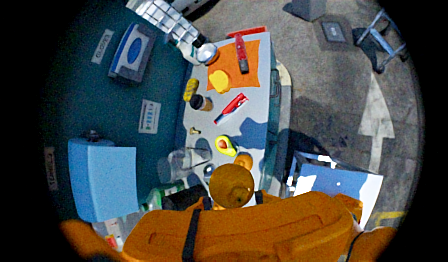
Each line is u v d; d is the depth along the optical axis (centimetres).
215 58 55.3
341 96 99.0
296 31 123.0
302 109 119.0
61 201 15.1
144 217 9.4
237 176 15.4
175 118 65.5
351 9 80.2
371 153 78.5
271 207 10.4
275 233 7.2
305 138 115.6
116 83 35.0
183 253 5.1
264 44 47.3
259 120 46.3
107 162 23.8
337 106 101.1
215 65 58.2
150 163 52.7
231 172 15.9
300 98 120.5
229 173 15.8
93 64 25.0
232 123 51.3
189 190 47.5
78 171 16.9
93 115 28.7
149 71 47.2
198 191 49.5
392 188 57.9
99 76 28.3
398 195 51.0
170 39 43.6
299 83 121.5
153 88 50.9
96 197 19.6
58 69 14.2
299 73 121.7
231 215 10.1
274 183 111.9
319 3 84.3
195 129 60.0
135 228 7.6
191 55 54.9
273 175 113.3
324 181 41.5
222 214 10.4
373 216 64.0
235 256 5.2
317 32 109.8
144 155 49.8
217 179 15.8
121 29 29.8
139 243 5.9
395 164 60.4
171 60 56.9
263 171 55.6
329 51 104.1
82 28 16.5
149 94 49.5
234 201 13.2
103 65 28.6
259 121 46.3
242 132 49.0
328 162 101.8
